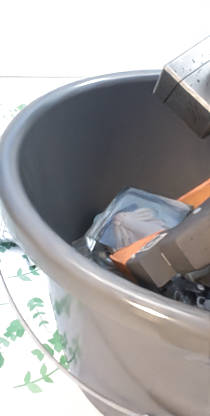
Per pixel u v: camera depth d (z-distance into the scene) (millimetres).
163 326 209
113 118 455
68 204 449
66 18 980
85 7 975
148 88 457
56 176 416
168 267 269
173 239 248
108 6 984
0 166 296
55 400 426
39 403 422
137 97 458
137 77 449
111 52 1047
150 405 322
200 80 239
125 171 495
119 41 1036
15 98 944
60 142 411
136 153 490
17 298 516
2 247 581
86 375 364
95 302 224
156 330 212
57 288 307
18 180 288
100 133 453
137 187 513
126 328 261
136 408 338
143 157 495
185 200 403
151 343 258
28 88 990
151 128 480
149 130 481
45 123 382
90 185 472
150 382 296
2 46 987
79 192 461
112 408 366
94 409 422
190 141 493
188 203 402
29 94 966
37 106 373
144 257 264
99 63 1057
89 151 452
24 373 444
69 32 999
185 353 248
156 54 1075
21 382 436
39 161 378
